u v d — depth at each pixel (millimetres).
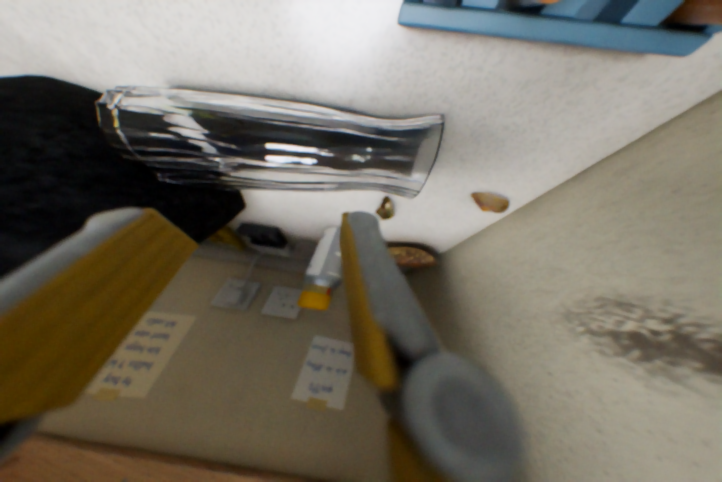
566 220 146
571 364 120
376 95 117
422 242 297
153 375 318
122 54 118
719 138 90
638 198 111
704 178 91
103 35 110
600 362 108
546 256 154
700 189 91
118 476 242
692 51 70
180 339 355
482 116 119
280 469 270
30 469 238
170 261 59
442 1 79
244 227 321
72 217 114
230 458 271
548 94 104
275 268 470
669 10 63
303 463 275
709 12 57
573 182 149
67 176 112
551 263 148
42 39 117
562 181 154
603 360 107
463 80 104
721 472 70
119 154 129
